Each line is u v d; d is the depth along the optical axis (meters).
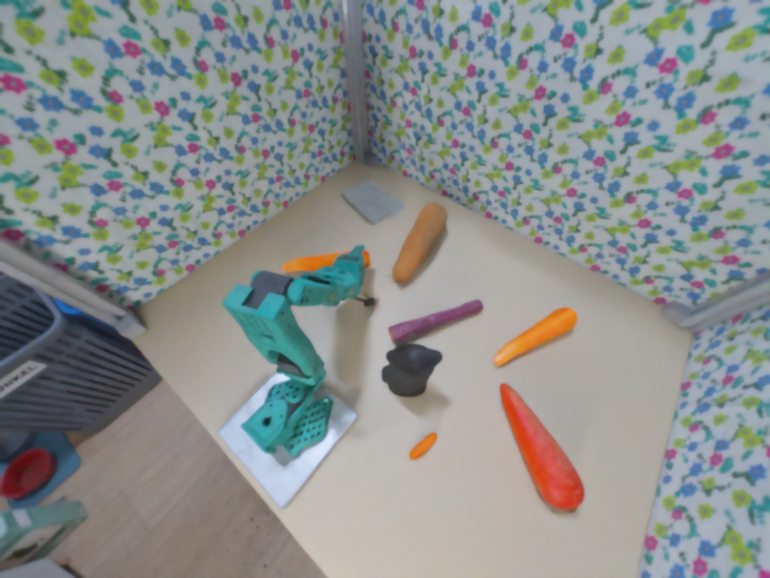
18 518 0.780
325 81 0.566
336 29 0.525
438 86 0.520
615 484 0.383
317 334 0.494
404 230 0.629
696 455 0.361
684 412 0.418
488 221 0.648
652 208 0.439
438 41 0.470
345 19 0.517
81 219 0.387
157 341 0.483
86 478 0.994
